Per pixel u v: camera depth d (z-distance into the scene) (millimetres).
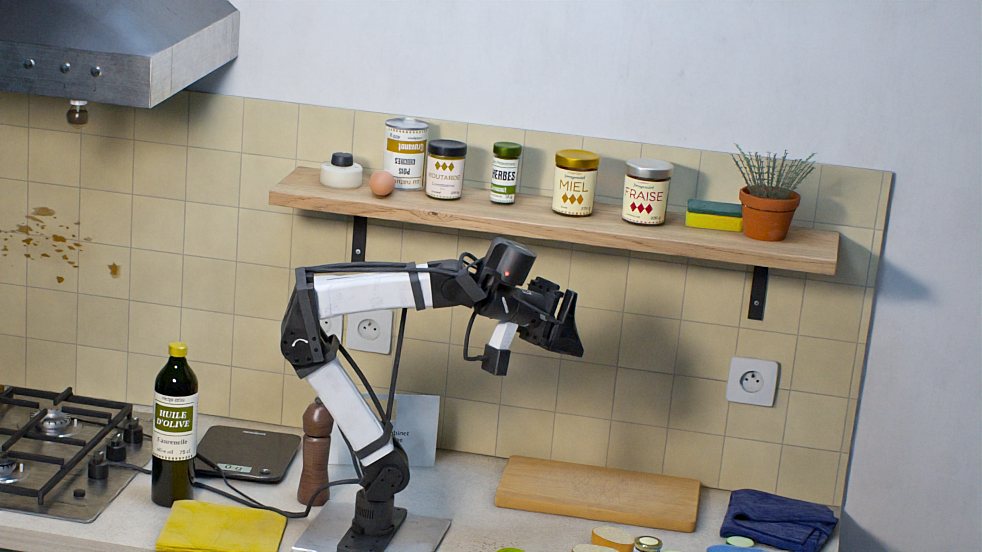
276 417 3893
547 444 3788
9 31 3292
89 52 3253
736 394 3667
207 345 3879
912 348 3593
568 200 3509
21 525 3396
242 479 3640
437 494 3634
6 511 3445
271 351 3853
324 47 3661
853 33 3451
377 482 3360
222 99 3723
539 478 3675
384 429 3362
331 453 3727
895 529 3700
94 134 3799
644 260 3641
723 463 3724
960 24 3409
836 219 3543
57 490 3525
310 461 3528
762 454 3702
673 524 3546
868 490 3689
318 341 3271
